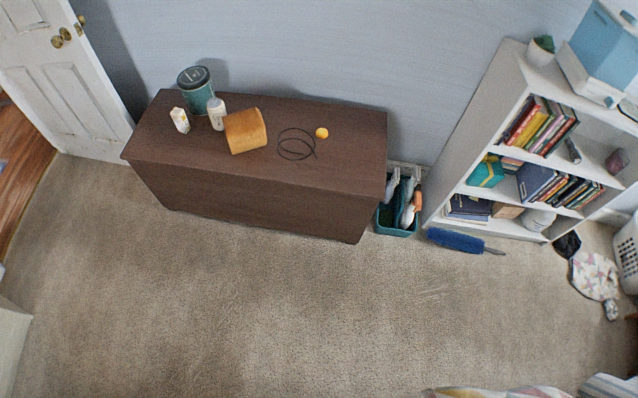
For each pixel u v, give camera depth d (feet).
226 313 4.071
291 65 3.516
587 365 3.164
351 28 2.895
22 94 3.946
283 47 3.298
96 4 2.944
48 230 4.743
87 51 2.883
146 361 3.702
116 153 5.004
